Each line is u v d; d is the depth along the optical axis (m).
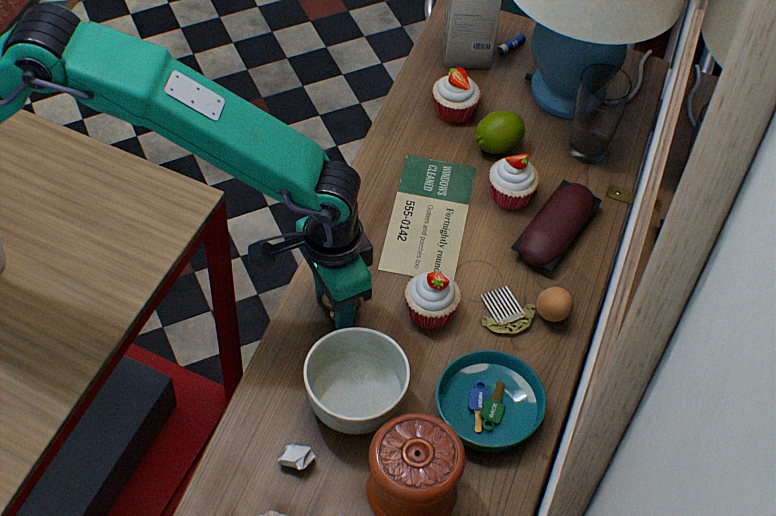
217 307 1.806
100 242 1.532
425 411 1.333
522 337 1.403
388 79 2.768
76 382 1.401
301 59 2.792
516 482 1.285
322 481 1.271
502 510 1.264
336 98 2.719
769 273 0.368
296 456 1.258
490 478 1.287
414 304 1.373
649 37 1.420
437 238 1.484
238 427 1.304
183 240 1.543
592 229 1.511
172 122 1.120
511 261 1.471
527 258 1.447
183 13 2.869
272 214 2.500
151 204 1.576
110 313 1.465
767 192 0.431
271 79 2.744
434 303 1.364
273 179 1.164
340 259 1.259
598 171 1.573
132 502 1.916
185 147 1.148
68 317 1.457
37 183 1.586
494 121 1.535
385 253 1.464
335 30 2.862
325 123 2.669
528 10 1.428
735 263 0.461
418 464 1.182
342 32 2.859
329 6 2.916
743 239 0.459
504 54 1.700
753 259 0.414
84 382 1.402
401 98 1.631
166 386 1.945
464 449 1.307
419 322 1.397
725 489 0.321
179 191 1.593
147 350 2.118
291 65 2.778
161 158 2.575
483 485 1.281
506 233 1.497
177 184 1.600
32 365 1.410
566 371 1.378
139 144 2.596
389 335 1.392
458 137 1.593
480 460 1.299
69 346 1.431
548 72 1.557
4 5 2.859
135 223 1.555
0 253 1.473
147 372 1.956
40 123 1.654
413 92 1.639
